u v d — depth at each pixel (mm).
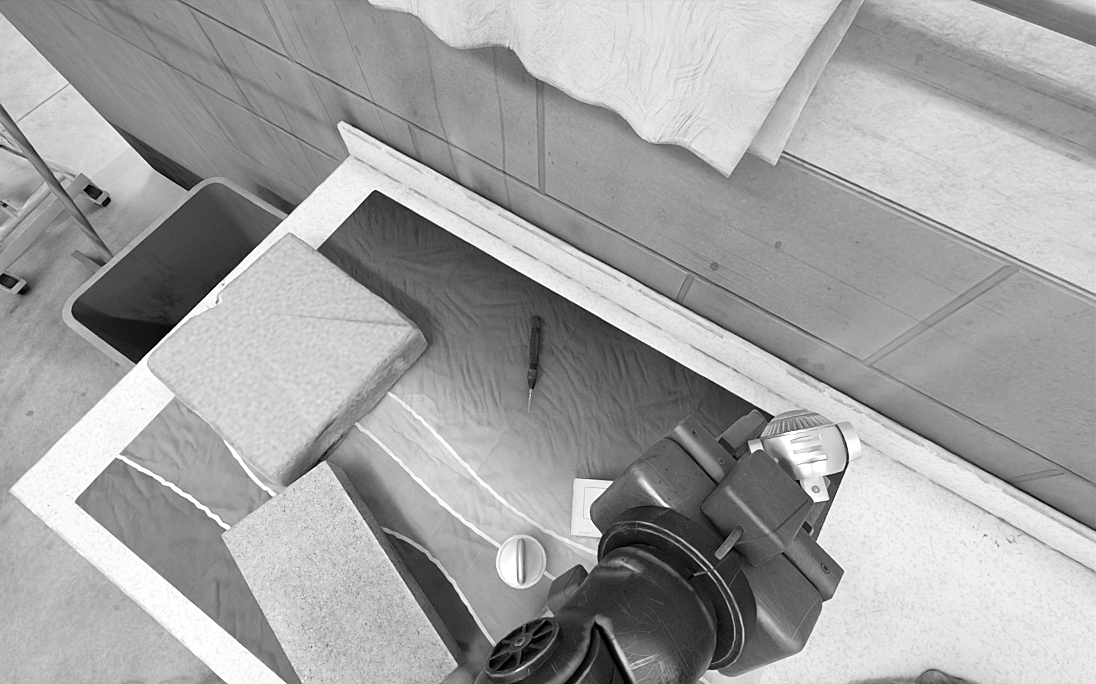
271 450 576
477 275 738
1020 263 382
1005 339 442
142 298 1194
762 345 648
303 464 594
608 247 666
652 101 309
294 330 635
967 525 616
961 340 469
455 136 659
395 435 648
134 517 608
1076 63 278
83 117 2021
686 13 257
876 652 564
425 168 736
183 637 562
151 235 1142
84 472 628
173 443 642
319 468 577
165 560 591
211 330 635
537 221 712
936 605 583
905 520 618
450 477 629
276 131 975
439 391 671
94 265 1701
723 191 485
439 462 636
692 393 674
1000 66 297
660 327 708
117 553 594
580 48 318
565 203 642
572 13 300
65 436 644
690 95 298
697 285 624
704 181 489
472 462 637
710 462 251
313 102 800
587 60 321
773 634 210
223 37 795
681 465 242
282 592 529
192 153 1437
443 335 702
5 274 1657
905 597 586
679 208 536
